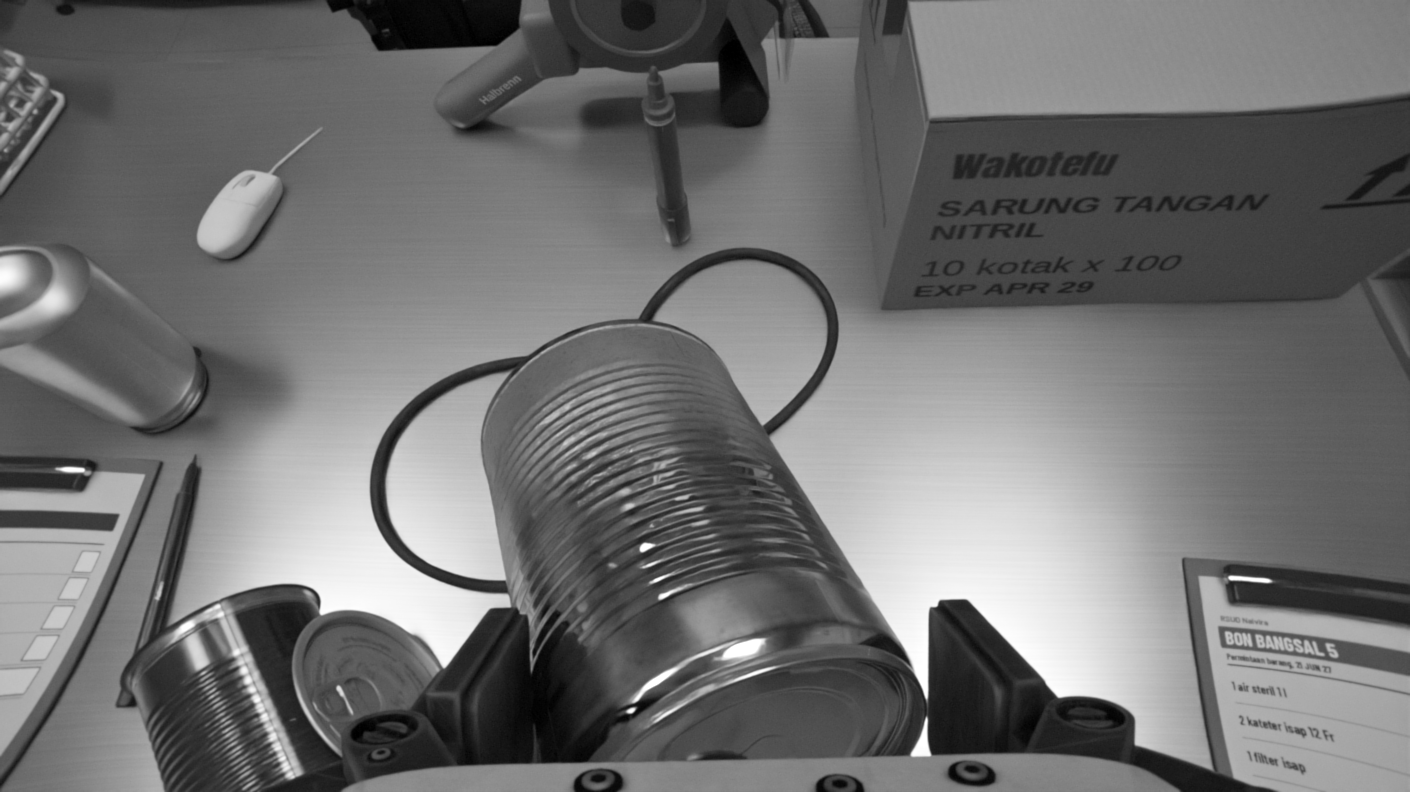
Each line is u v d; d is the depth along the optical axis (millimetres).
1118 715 113
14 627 437
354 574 442
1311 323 474
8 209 584
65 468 469
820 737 155
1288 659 387
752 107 558
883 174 475
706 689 127
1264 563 409
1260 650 390
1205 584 406
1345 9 369
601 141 576
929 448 454
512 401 204
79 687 423
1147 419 453
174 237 563
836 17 1849
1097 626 404
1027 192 400
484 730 124
